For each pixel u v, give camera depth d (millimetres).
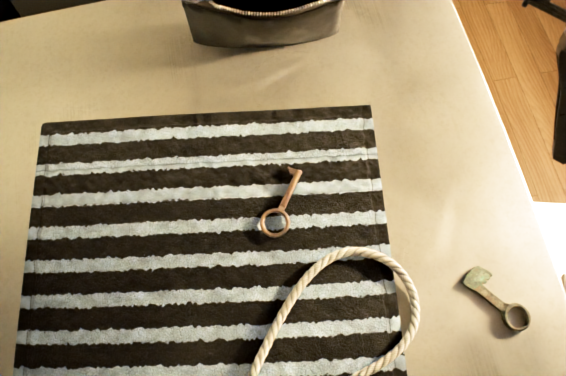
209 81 511
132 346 419
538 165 1343
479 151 483
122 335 423
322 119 491
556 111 337
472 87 508
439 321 429
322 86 509
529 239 453
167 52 524
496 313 430
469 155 482
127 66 519
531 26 1503
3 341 424
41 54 525
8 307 434
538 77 1439
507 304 428
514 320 428
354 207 460
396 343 419
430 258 448
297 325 425
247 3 494
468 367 415
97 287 437
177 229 454
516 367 414
